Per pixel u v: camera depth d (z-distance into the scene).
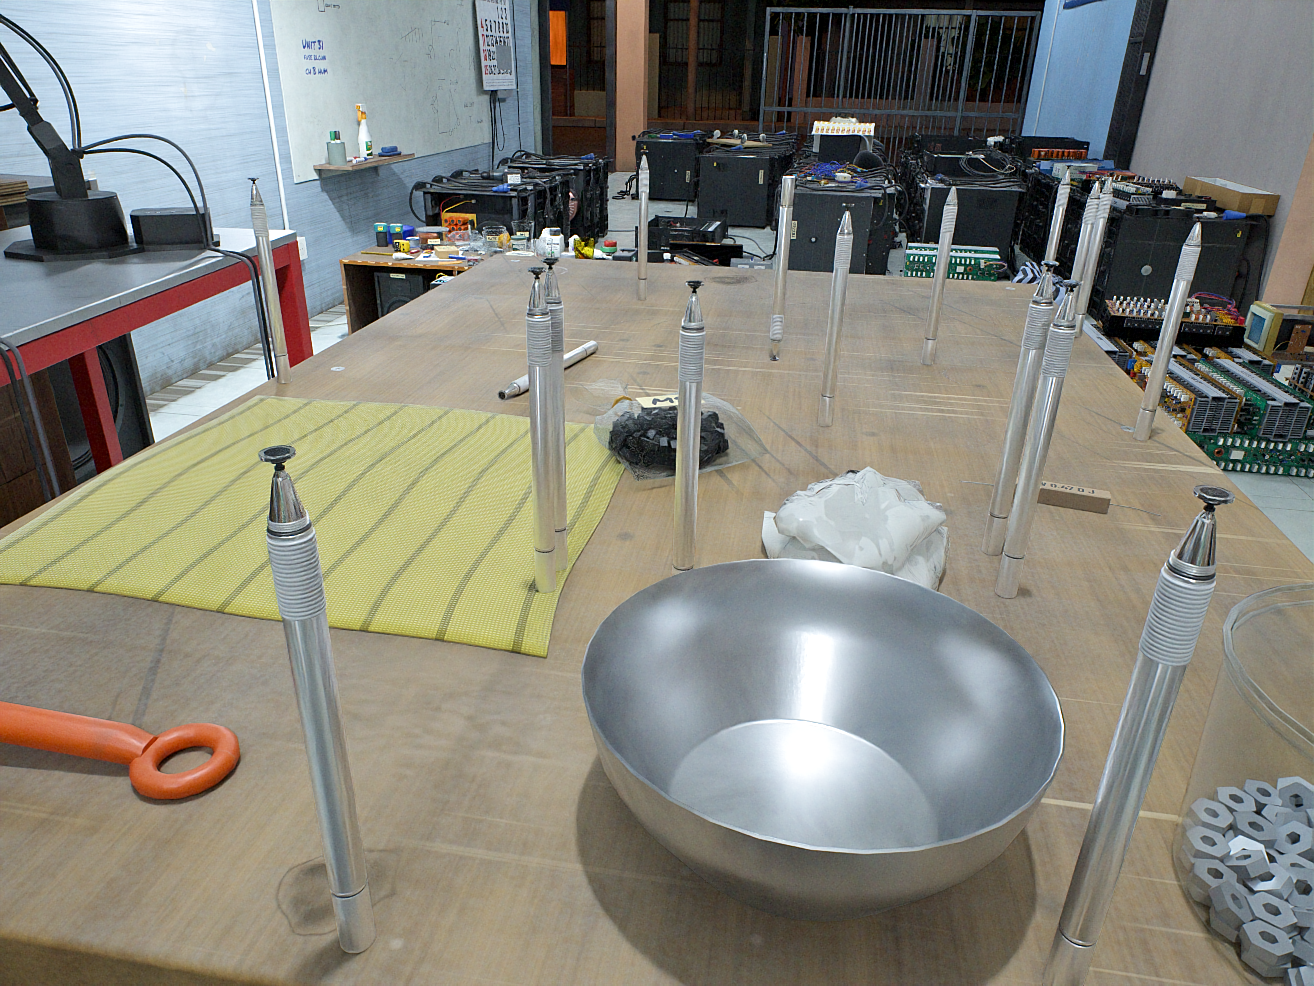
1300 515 2.451
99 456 1.852
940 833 0.273
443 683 0.340
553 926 0.245
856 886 0.210
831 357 0.575
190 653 0.354
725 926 0.246
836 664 0.322
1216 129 4.796
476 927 0.244
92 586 0.394
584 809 0.284
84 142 2.741
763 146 7.326
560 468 0.394
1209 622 0.390
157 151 3.046
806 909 0.227
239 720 0.319
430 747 0.308
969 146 6.636
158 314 1.276
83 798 0.284
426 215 4.490
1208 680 0.352
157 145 3.044
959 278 4.545
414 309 0.851
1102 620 0.389
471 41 5.610
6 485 1.712
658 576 0.415
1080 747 0.315
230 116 3.405
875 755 0.307
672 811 0.218
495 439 0.558
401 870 0.261
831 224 4.718
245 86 3.477
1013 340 0.798
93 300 1.157
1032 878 0.263
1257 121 4.353
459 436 0.561
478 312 0.846
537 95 7.010
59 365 2.236
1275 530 0.471
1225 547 0.453
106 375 2.326
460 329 0.791
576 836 0.274
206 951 0.236
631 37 9.451
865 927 0.247
